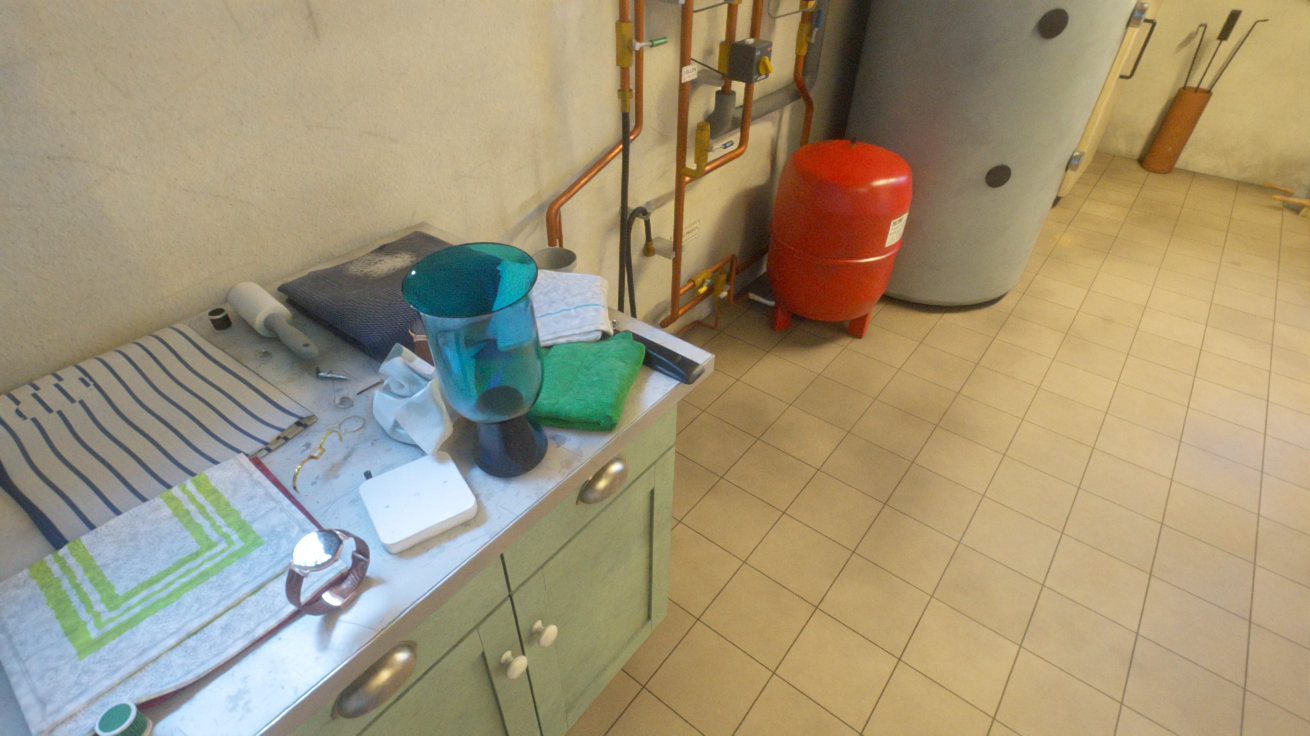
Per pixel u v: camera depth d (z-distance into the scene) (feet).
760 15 5.733
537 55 4.464
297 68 3.314
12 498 2.408
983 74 6.461
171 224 3.153
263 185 3.411
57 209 2.796
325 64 3.412
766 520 5.635
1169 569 5.280
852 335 7.785
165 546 2.188
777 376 7.184
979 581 5.179
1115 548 5.435
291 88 3.330
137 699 1.779
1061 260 9.290
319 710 2.123
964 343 7.696
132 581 2.083
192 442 2.623
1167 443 6.412
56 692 1.808
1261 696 4.487
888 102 7.197
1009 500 5.831
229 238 3.385
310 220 3.683
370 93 3.661
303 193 3.591
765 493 5.872
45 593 2.047
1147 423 6.636
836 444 6.365
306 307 3.244
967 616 4.940
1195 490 5.940
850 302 7.106
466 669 2.795
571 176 5.206
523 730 3.453
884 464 6.162
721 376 7.176
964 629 4.857
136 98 2.855
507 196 4.762
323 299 3.216
